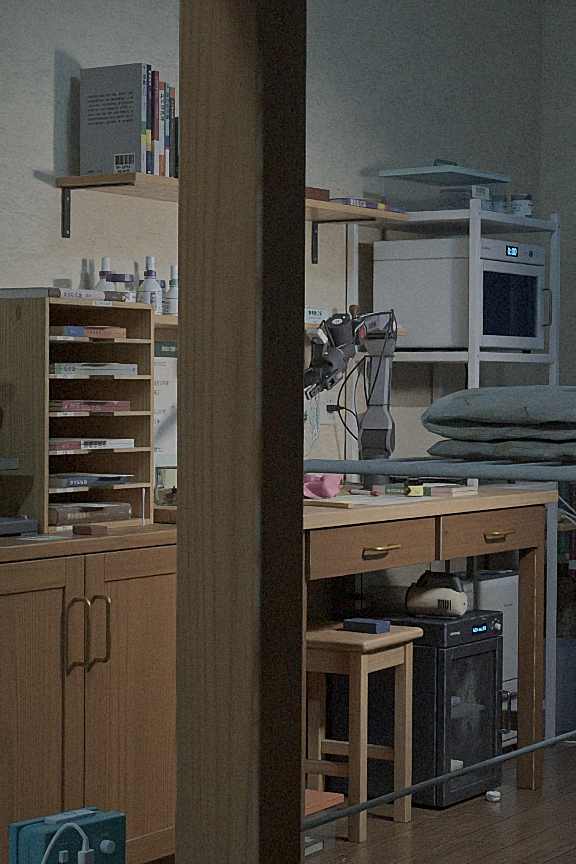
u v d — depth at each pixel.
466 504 4.447
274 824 1.312
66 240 4.243
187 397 1.320
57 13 4.203
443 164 5.661
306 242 5.053
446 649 4.570
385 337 4.706
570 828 4.415
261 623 1.296
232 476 1.301
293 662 1.328
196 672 1.320
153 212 4.503
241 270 1.294
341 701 4.726
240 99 1.292
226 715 1.307
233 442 1.300
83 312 4.079
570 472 1.970
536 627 4.821
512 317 5.408
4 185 4.071
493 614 4.768
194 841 1.323
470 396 2.326
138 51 4.444
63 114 4.227
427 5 5.563
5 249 4.078
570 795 4.772
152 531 3.798
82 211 4.287
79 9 4.265
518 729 4.846
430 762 4.592
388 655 4.378
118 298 3.969
